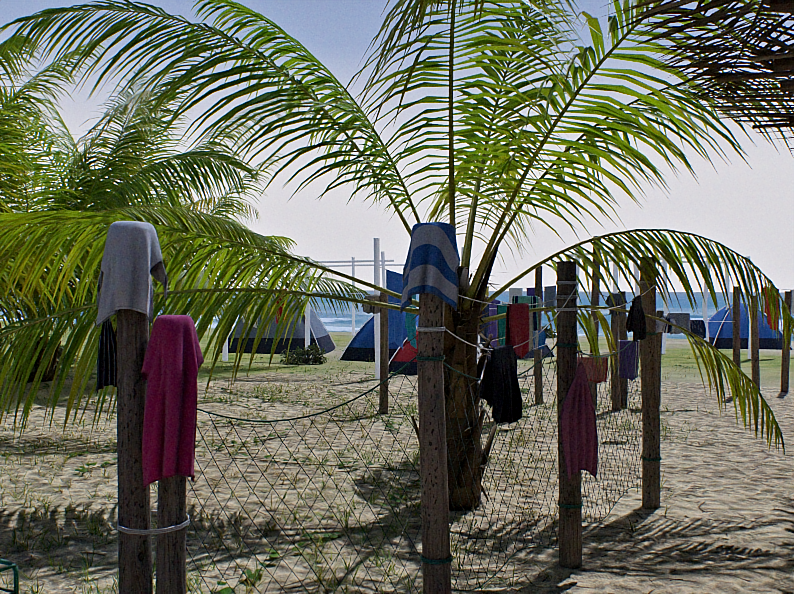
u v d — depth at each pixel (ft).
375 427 30.852
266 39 21.209
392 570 14.727
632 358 28.992
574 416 15.051
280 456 25.408
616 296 35.201
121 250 10.836
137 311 11.058
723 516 18.705
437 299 12.168
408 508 19.424
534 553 16.107
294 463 24.213
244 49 20.265
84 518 17.417
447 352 19.391
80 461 23.789
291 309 18.793
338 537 17.079
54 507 19.202
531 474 23.070
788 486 21.541
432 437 12.115
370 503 19.372
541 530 17.688
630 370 29.011
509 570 15.099
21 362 18.047
